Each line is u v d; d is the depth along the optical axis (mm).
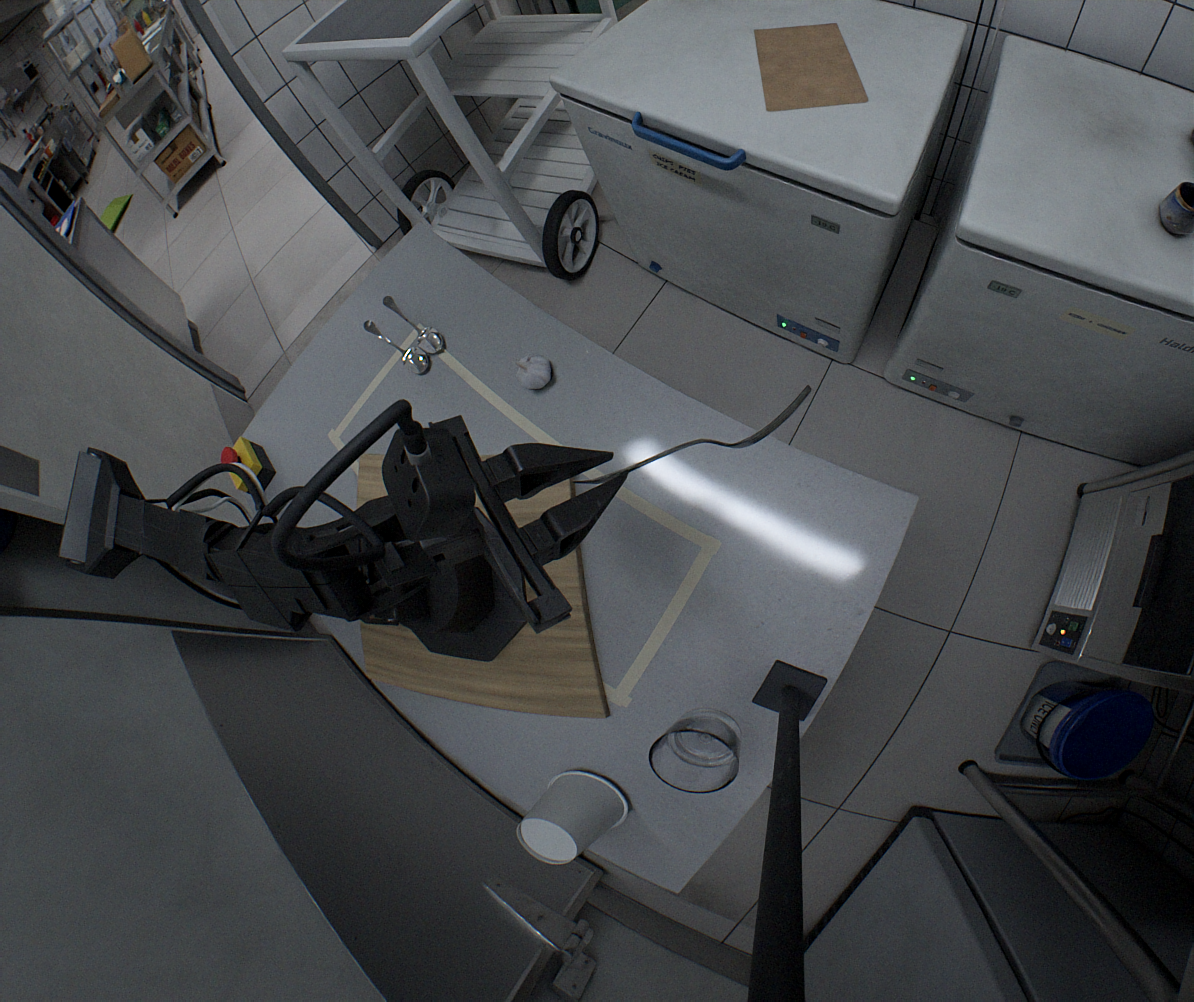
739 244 1052
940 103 868
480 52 1623
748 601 376
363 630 256
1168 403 706
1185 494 542
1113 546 652
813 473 484
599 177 1192
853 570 398
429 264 699
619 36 1065
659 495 466
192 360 842
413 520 138
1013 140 777
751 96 885
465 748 176
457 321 625
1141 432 822
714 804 174
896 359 1106
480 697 237
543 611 165
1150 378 685
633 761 214
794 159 768
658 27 1083
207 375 882
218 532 99
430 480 146
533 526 209
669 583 390
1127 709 372
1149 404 738
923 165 962
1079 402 851
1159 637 345
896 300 1449
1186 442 766
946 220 1108
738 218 972
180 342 837
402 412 134
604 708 260
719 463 496
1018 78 902
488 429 511
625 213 1268
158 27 2037
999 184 709
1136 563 547
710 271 1249
